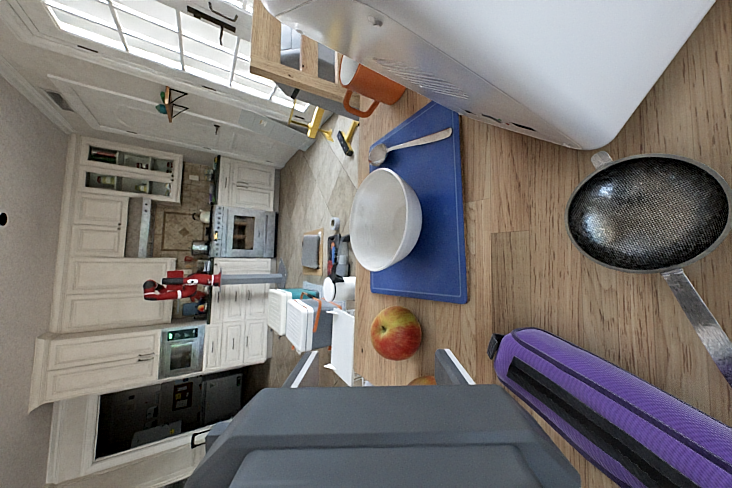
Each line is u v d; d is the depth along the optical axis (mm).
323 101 1645
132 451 3604
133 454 3578
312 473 67
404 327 350
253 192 4035
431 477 66
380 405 88
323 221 2672
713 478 130
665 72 189
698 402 168
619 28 122
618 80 144
